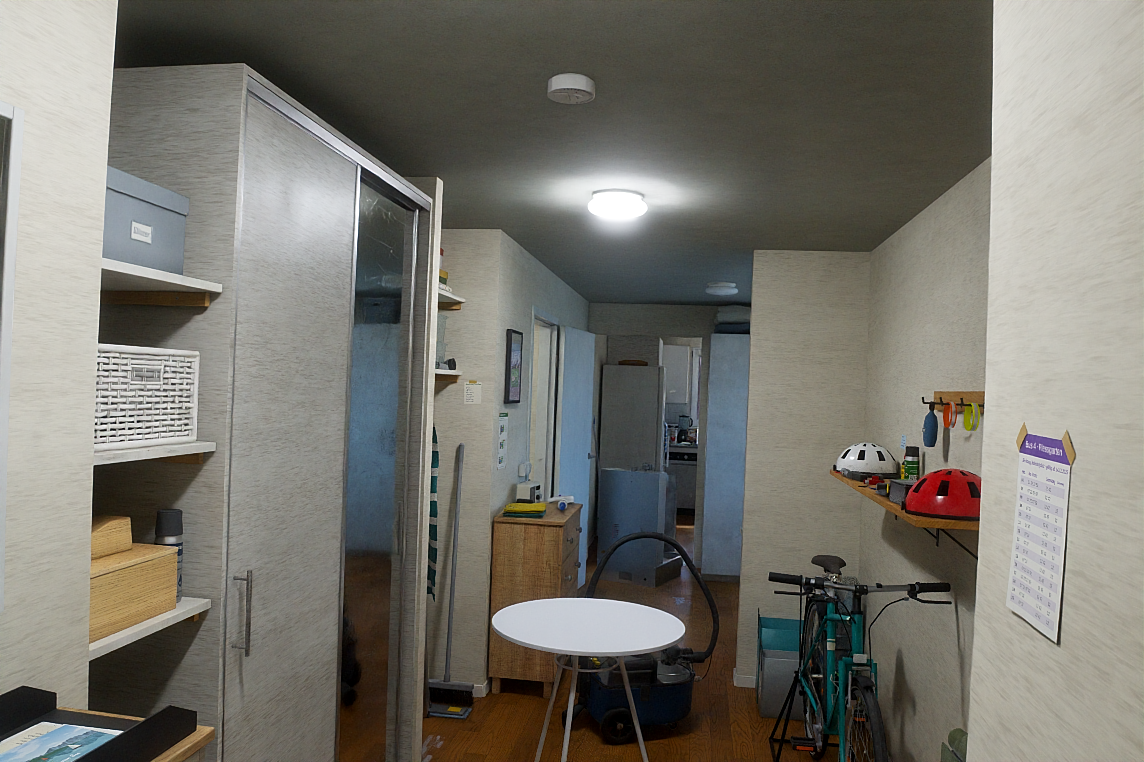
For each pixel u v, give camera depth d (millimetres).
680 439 11201
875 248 4412
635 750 3733
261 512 2066
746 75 2081
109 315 1914
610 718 3772
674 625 3074
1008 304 777
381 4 1758
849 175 2982
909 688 3367
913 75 2022
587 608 3268
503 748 3701
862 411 4533
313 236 2289
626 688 3098
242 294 1941
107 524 1647
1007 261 783
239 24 1876
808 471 4571
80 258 1380
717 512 7127
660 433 8904
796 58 1958
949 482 2402
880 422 4143
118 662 1903
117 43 1998
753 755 3718
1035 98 723
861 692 2661
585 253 5001
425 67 2113
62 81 1317
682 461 10871
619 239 4484
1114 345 571
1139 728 512
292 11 1802
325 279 2376
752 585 4609
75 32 1338
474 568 4326
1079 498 615
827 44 1869
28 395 1279
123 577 1600
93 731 1223
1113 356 572
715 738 3893
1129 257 553
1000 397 790
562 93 2140
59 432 1348
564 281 6381
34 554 1301
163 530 1796
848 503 4539
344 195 2478
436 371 3908
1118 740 537
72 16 1329
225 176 1874
